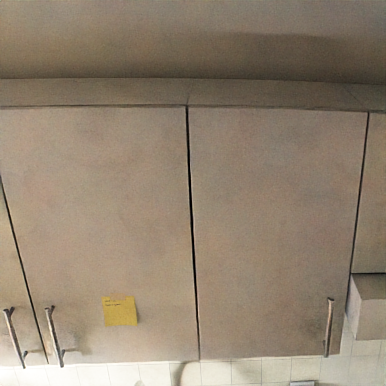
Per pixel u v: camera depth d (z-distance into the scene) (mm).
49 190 1031
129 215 1090
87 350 1267
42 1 1085
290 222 1158
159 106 982
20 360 1202
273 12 1176
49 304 1179
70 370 1659
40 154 987
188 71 1223
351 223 1182
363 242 1214
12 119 941
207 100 1034
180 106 989
